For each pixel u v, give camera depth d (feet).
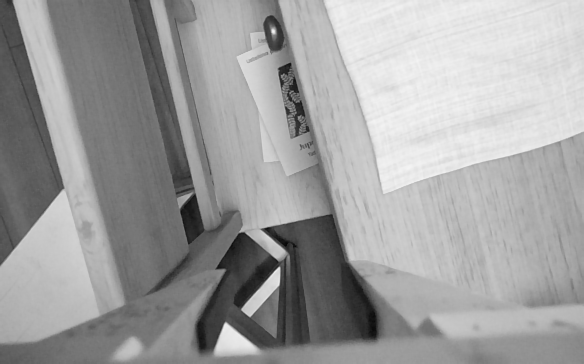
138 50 0.870
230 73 1.698
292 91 1.673
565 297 0.770
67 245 1.172
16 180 3.224
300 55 0.714
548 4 0.697
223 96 1.708
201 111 1.715
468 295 0.191
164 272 0.750
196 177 1.263
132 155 0.712
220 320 0.258
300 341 1.584
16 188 3.232
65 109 0.532
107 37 0.710
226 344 1.211
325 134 0.730
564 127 0.722
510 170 0.740
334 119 0.727
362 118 0.727
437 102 0.720
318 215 1.774
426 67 0.710
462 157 0.728
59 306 1.193
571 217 0.751
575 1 0.703
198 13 1.668
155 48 3.111
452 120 0.724
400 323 0.166
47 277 1.183
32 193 3.237
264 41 1.664
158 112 3.169
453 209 0.748
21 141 3.188
